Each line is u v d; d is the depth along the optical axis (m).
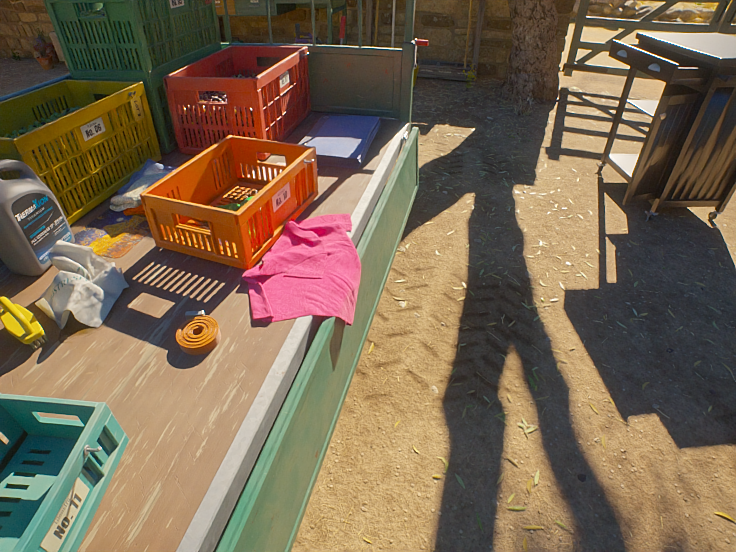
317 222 1.256
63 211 1.228
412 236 2.303
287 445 0.797
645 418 1.432
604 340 1.723
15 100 1.335
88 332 0.921
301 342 0.922
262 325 0.946
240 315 0.970
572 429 1.411
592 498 1.225
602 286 1.985
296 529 0.877
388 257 1.550
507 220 2.426
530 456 1.341
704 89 1.968
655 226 2.397
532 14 3.675
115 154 1.386
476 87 4.461
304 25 4.960
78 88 1.498
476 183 2.768
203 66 1.672
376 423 1.450
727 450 1.330
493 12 4.380
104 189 1.369
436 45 4.755
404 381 1.586
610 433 1.392
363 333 1.301
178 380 0.828
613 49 2.364
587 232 2.340
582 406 1.480
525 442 1.380
